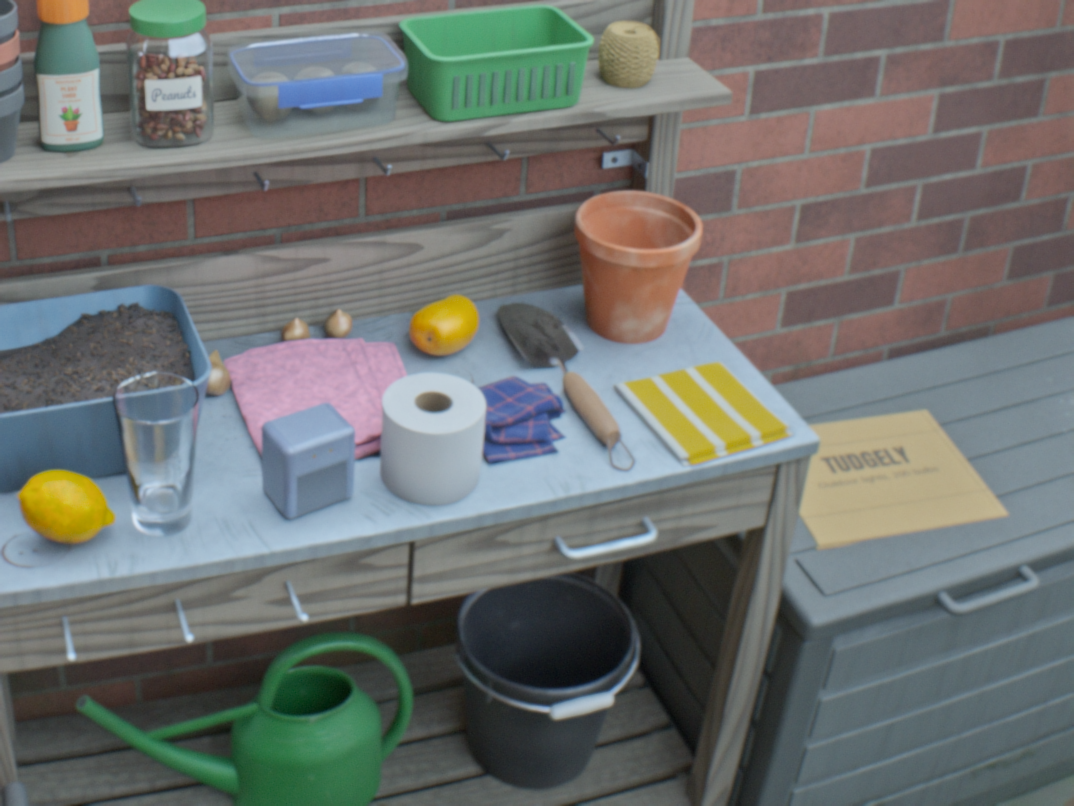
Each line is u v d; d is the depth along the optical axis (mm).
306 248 1815
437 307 1780
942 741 1886
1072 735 1985
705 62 1919
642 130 1880
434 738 2242
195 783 2167
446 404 1555
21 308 1697
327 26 1738
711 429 1620
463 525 1513
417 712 2071
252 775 1847
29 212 1719
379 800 2127
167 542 1480
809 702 1751
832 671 1738
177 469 1450
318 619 1538
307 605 1526
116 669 2087
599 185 1953
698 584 1981
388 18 1759
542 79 1675
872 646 1740
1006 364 2144
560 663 2055
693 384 1705
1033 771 1995
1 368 1668
